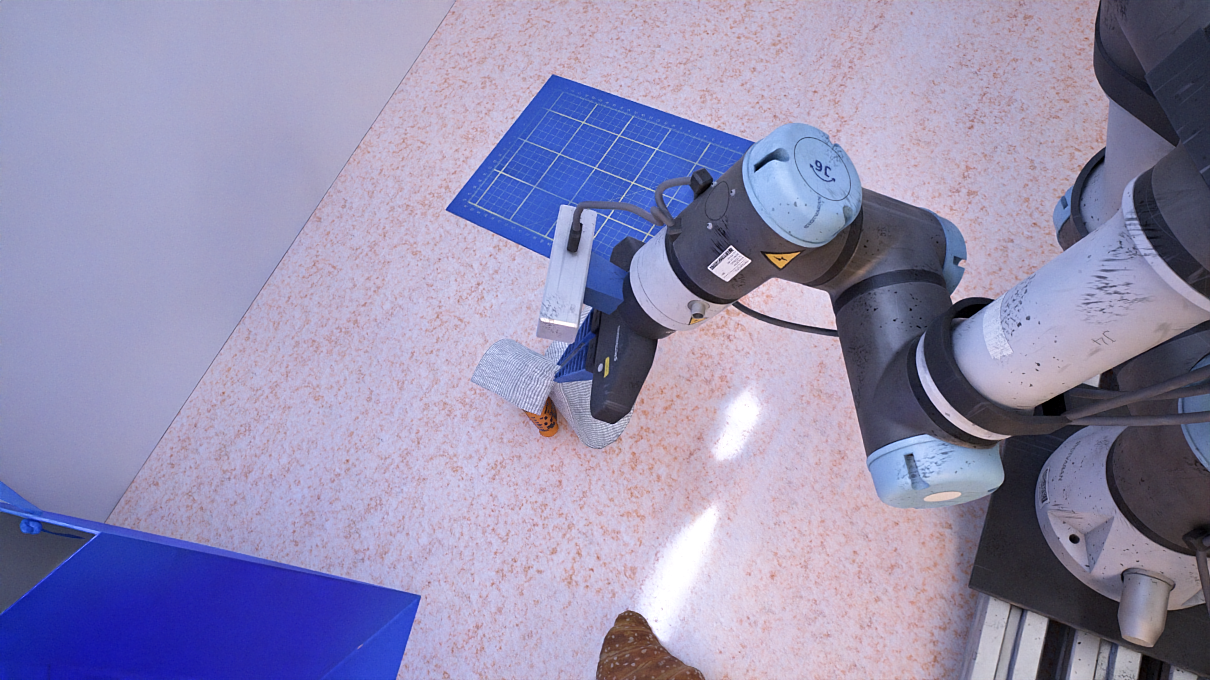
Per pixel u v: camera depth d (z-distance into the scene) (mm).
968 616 572
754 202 380
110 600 393
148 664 441
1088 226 423
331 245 879
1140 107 306
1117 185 380
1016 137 750
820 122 809
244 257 837
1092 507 490
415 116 947
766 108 833
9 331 639
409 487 719
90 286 691
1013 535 548
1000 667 525
